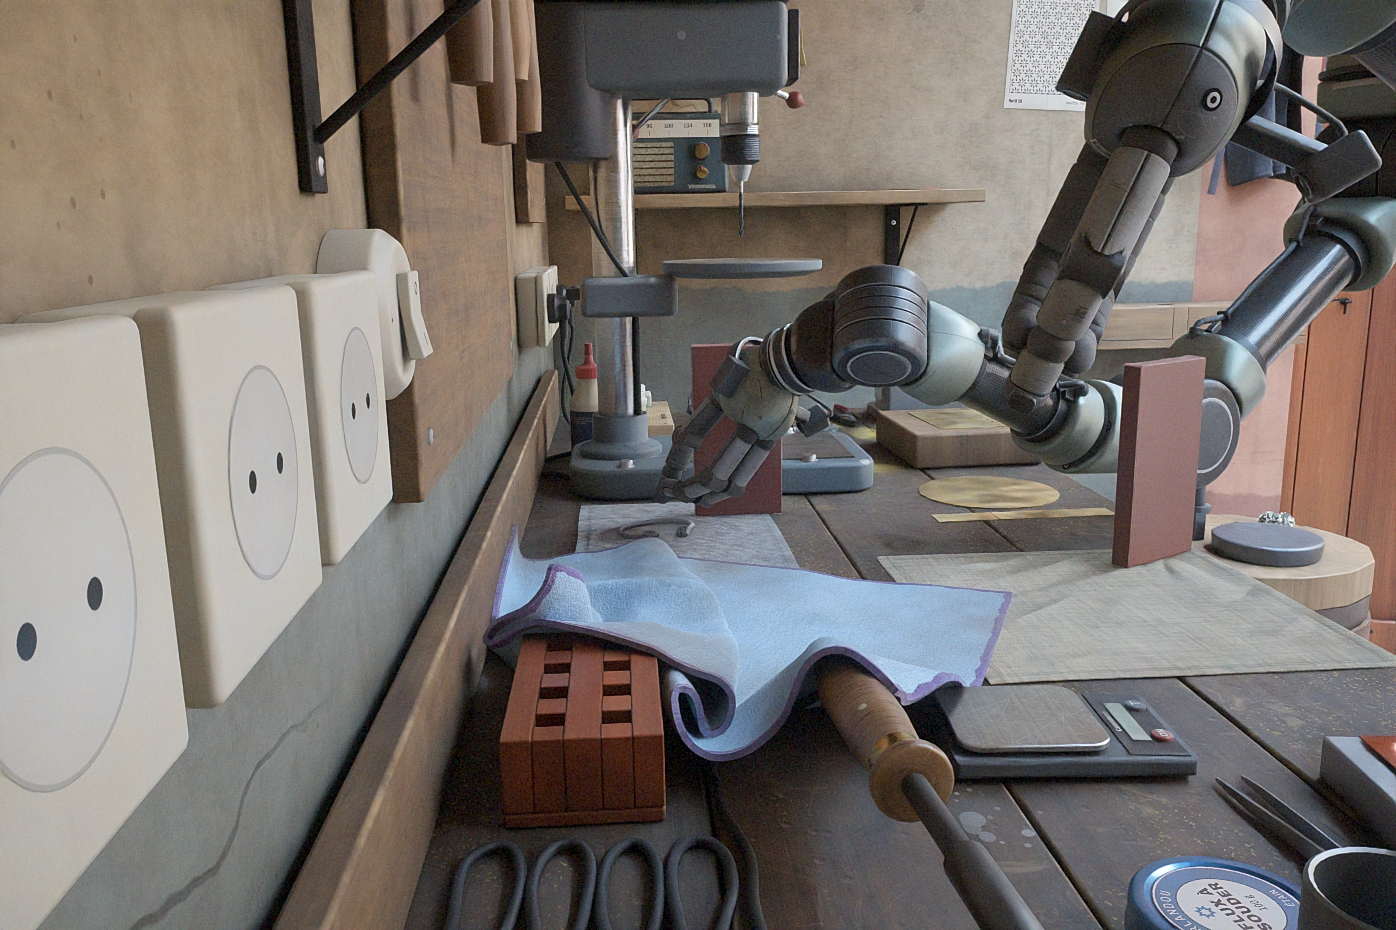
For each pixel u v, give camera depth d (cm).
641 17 109.3
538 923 44.6
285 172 40.6
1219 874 42.2
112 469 18.7
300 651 40.5
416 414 55.6
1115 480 208.6
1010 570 89.0
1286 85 191.2
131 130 27.8
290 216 41.0
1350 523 241.2
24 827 15.7
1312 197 45.3
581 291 115.8
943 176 194.9
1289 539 176.9
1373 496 238.6
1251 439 208.8
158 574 20.4
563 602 64.5
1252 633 74.7
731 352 94.5
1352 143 44.0
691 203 173.4
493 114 69.9
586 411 131.2
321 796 42.6
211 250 33.0
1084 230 42.6
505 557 85.0
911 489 117.0
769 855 49.9
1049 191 196.7
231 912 32.9
